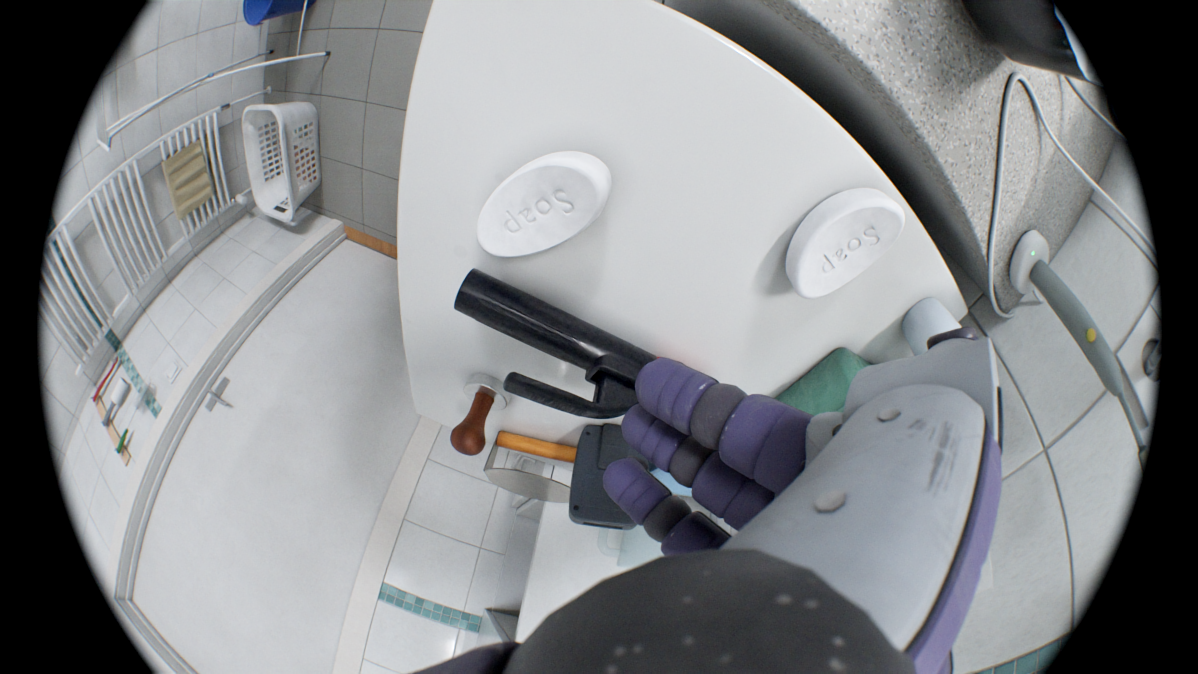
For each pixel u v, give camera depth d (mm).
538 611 396
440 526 707
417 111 154
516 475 372
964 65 50
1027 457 88
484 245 189
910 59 71
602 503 321
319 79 666
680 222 195
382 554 575
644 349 285
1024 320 125
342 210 1140
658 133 156
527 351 311
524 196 170
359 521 656
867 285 195
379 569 544
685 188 178
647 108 146
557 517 527
